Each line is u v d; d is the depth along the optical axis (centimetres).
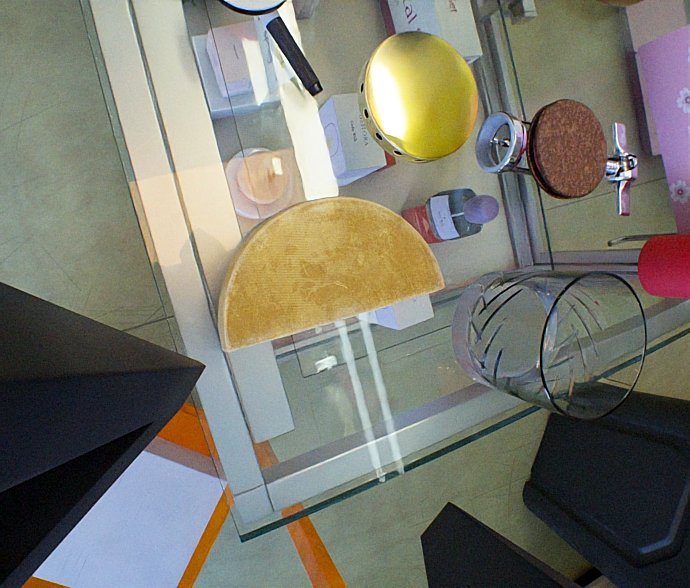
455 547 8.5
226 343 24.5
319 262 26.0
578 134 30.6
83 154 102.8
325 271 26.1
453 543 8.6
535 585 6.6
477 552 7.9
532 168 30.7
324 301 26.2
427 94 26.8
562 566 164.9
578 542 124.8
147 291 110.0
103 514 80.4
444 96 27.2
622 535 112.0
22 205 99.2
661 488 106.8
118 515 81.3
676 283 35.6
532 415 153.4
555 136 30.0
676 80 35.4
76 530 78.9
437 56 27.0
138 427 6.0
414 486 139.5
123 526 81.7
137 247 108.5
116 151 105.2
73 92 100.9
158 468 83.3
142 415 5.9
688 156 37.0
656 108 37.9
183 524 85.5
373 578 137.2
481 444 147.0
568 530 129.4
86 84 101.7
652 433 116.0
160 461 83.3
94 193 104.3
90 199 104.1
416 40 26.5
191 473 85.4
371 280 27.2
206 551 97.4
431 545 9.1
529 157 30.5
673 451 107.5
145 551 83.3
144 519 83.0
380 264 27.4
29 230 100.1
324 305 26.2
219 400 28.5
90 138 103.0
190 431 94.6
